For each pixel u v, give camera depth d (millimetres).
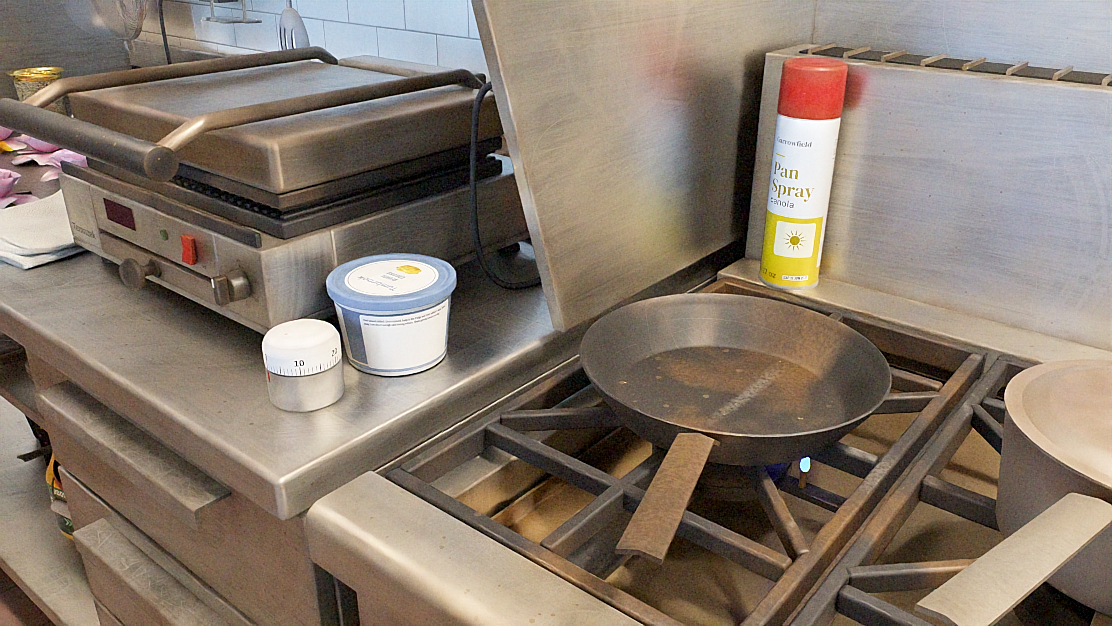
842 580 548
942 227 900
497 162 979
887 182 921
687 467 535
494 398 810
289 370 702
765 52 987
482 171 963
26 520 1608
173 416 719
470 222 958
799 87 881
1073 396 559
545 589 539
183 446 723
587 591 541
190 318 884
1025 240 854
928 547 706
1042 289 858
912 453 699
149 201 867
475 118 890
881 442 845
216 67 1020
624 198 844
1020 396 571
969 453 829
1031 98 811
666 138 874
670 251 941
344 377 776
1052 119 806
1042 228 841
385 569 567
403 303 737
